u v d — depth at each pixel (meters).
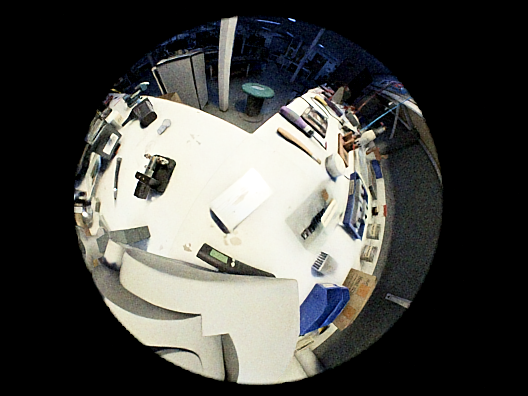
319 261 0.186
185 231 0.138
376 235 0.247
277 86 1.505
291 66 1.907
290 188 0.197
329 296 0.175
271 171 0.190
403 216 0.170
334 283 0.217
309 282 0.189
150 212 0.119
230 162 0.171
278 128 0.192
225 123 0.177
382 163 0.399
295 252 0.186
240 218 0.137
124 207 0.093
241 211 0.138
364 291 0.128
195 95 0.604
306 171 0.215
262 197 0.148
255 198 0.145
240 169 0.175
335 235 0.225
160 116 0.130
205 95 0.777
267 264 0.168
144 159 0.119
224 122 0.176
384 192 0.349
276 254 0.175
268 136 0.200
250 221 0.170
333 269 0.179
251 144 0.186
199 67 0.323
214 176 0.162
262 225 0.174
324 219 0.165
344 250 0.237
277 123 0.213
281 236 0.181
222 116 1.034
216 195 0.159
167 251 0.121
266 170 0.188
